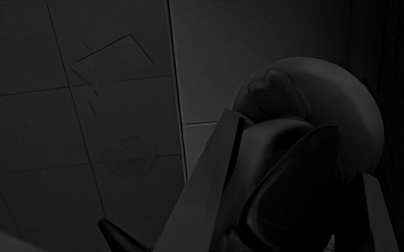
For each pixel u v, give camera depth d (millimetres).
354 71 484
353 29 462
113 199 2060
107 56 1575
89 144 1843
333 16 468
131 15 1480
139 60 1591
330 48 494
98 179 1974
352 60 485
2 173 1923
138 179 1985
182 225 131
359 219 169
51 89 1660
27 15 1458
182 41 484
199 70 509
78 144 1841
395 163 406
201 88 525
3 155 1857
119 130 1803
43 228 2169
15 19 1465
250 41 486
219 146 164
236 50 493
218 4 456
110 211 2112
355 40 462
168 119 1778
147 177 1980
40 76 1620
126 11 1469
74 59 1581
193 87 524
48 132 1792
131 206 2096
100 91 1676
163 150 1883
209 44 487
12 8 1438
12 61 1571
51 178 1957
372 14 398
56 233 2196
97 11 1464
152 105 1730
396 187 412
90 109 1728
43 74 1615
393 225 434
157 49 1571
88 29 1506
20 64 1581
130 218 2150
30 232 2183
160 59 1598
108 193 2034
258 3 457
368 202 173
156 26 1511
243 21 470
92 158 1893
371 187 182
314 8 461
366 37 426
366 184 182
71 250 2287
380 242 158
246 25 473
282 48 493
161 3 1456
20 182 1963
